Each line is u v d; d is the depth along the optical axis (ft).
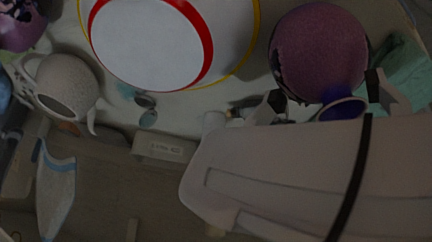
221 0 0.337
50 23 0.393
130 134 1.585
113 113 1.169
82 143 1.763
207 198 0.312
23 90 0.873
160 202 1.758
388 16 0.269
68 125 1.458
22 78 0.659
